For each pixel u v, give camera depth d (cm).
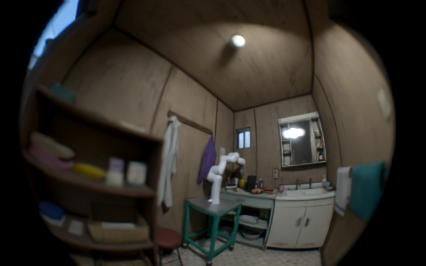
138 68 86.6
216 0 50.4
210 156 134.8
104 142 58.3
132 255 36.4
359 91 18.9
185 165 114.1
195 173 122.5
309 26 44.0
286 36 66.4
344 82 33.5
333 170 64.2
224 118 193.0
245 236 93.8
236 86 154.2
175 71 123.4
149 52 96.5
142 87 89.4
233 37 77.1
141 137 61.8
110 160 53.7
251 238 88.2
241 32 77.3
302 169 110.9
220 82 150.6
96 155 51.6
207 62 119.0
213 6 56.1
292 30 57.5
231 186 145.2
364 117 17.8
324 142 97.5
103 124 44.5
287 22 52.4
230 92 169.5
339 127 54.6
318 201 55.9
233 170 185.7
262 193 110.7
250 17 60.6
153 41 89.7
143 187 57.1
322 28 28.8
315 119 111.8
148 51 95.5
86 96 49.1
